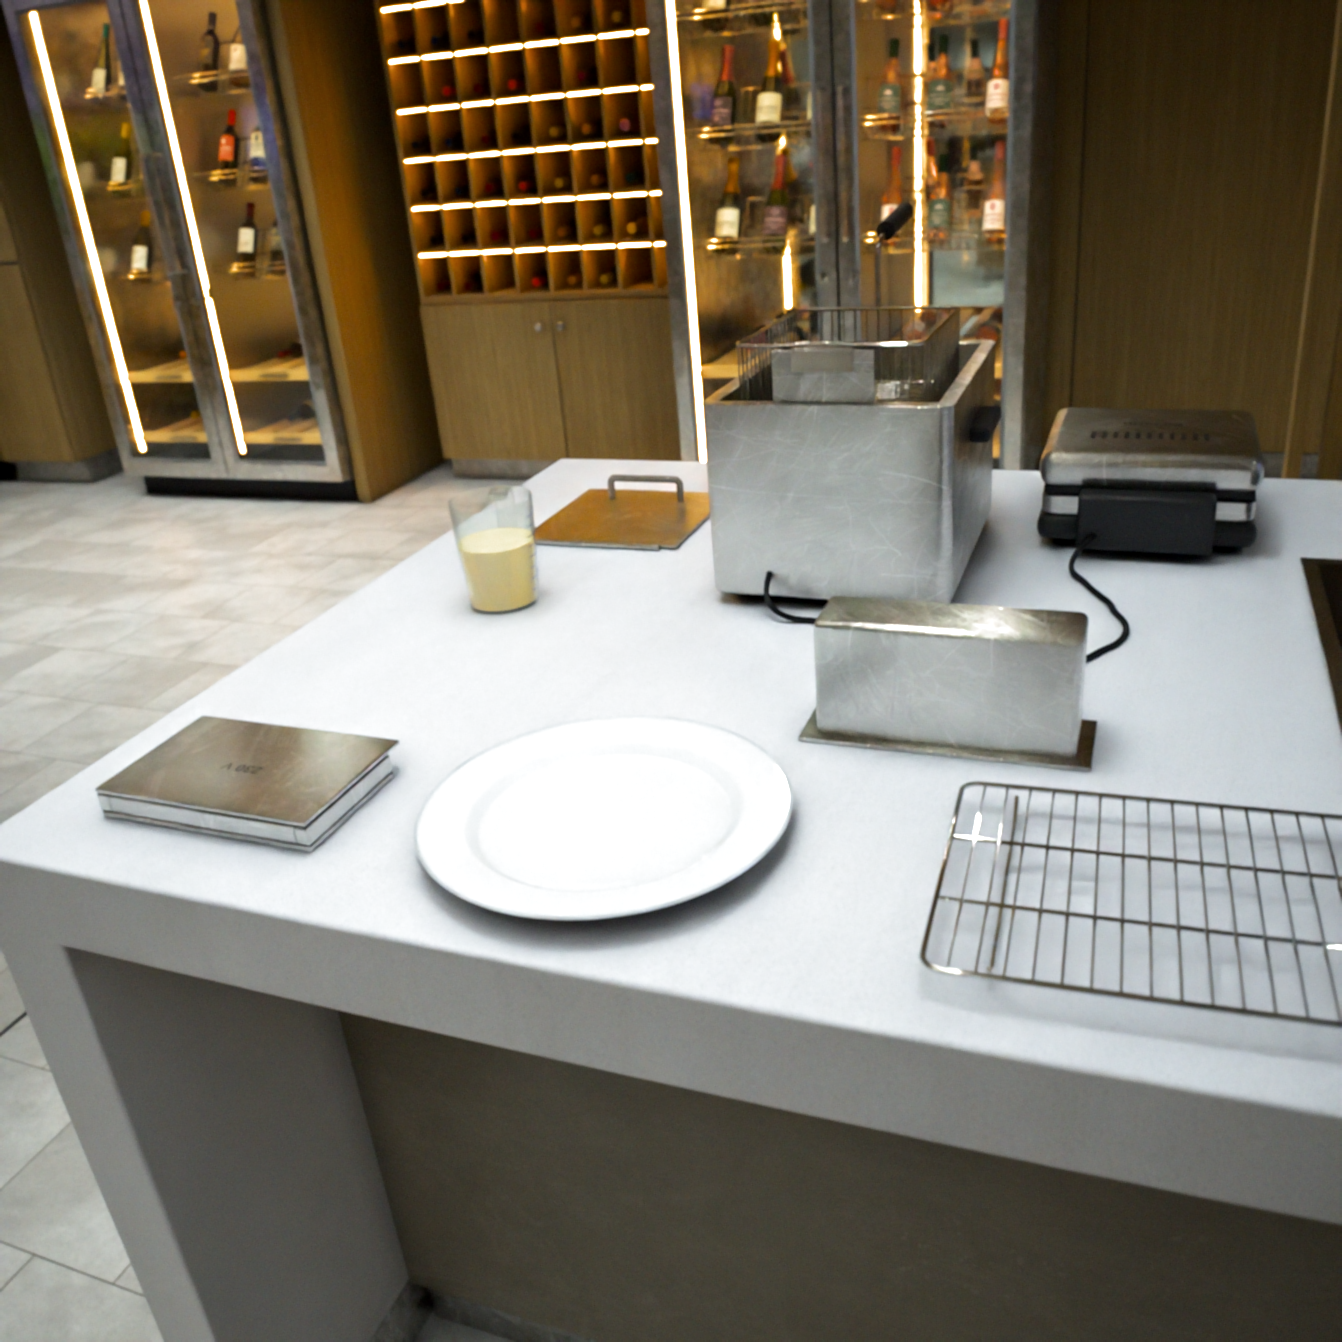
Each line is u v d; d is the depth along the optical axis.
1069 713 0.914
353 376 4.845
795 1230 1.201
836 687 0.977
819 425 1.159
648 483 1.715
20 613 4.167
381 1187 1.424
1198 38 3.874
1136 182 4.122
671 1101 1.184
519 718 1.080
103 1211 1.759
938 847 0.845
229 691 1.184
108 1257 1.683
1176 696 1.016
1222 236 4.097
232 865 0.897
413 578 1.436
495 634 1.260
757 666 1.137
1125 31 3.940
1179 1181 0.655
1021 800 0.891
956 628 0.925
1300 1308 1.015
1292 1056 0.639
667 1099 1.185
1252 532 1.268
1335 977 0.691
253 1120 1.194
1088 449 1.306
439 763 1.016
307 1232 1.293
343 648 1.259
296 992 0.866
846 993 0.716
